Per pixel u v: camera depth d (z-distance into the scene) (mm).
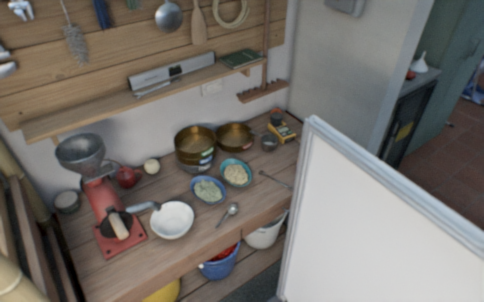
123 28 1140
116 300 1095
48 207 1396
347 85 1534
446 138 3080
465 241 441
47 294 835
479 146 2992
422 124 2587
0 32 941
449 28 1999
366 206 610
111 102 1201
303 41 1656
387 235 592
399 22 1202
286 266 1009
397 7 1185
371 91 1434
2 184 1136
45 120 1118
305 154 679
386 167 532
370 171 543
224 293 1725
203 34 1303
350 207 652
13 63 964
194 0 1200
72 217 1336
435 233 499
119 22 1121
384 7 1226
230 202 1396
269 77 1760
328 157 649
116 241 1214
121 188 1456
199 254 1298
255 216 1343
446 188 2602
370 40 1334
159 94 1241
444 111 2743
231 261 1679
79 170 996
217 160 1592
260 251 1913
